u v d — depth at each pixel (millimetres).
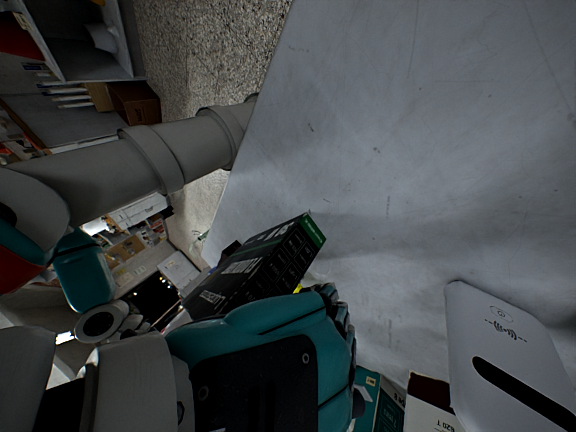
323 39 110
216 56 1023
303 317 64
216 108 336
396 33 92
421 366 248
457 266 141
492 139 93
